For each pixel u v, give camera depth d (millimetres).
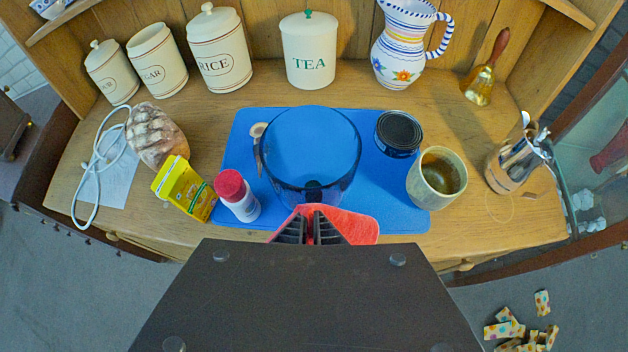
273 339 50
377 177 388
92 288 1015
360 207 364
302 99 478
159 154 327
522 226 329
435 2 378
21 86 526
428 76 514
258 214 356
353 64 531
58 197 381
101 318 925
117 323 929
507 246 315
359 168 397
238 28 400
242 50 442
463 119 449
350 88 491
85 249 1143
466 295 1011
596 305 752
